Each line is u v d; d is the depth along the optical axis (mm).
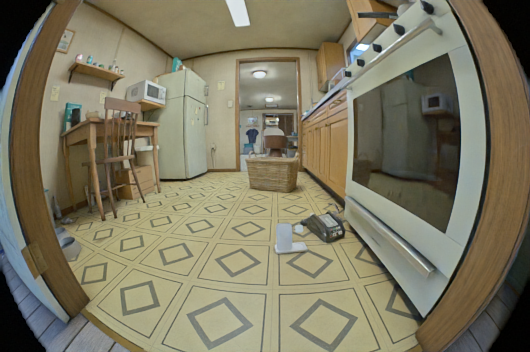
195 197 1515
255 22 1724
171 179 2386
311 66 2531
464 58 106
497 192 92
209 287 493
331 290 470
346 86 684
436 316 164
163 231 853
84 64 660
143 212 1096
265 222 1024
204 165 2735
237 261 652
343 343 266
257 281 538
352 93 729
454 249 191
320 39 2093
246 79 4100
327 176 1455
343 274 540
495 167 97
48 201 495
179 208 1225
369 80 547
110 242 639
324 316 369
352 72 693
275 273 581
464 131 174
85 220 799
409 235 367
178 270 558
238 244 781
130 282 427
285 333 326
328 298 437
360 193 721
